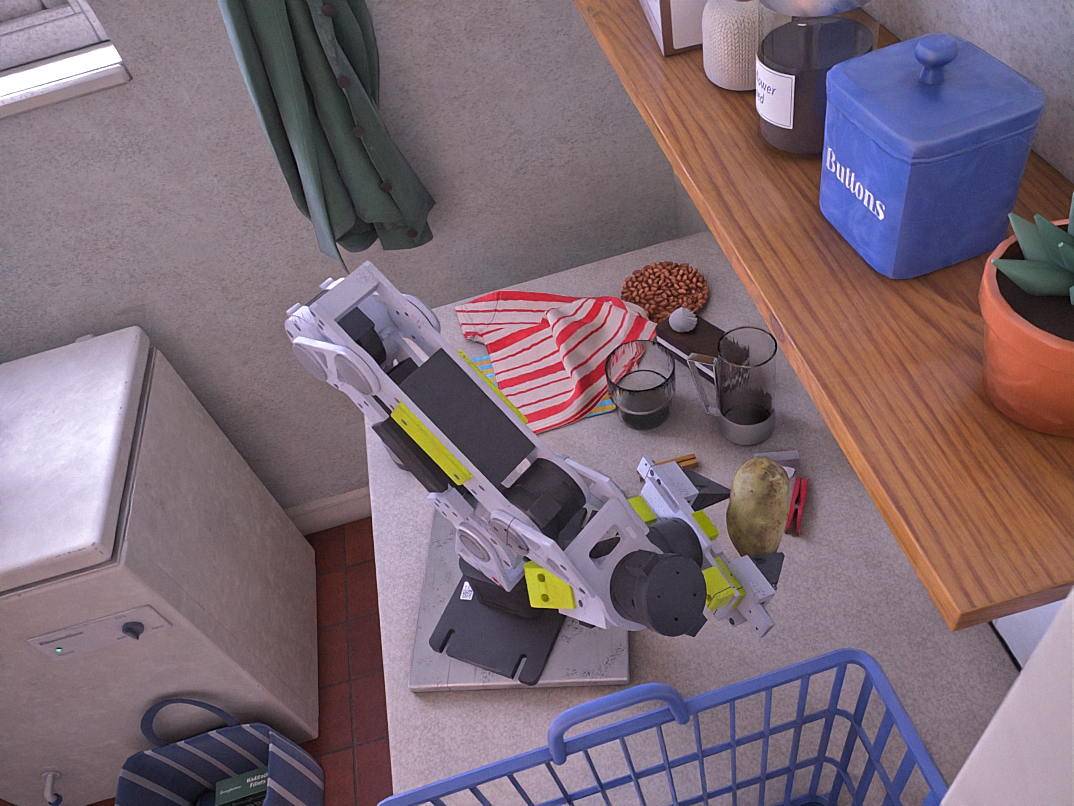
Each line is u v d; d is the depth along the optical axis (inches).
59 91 49.25
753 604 28.32
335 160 50.44
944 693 30.08
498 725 32.36
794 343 19.00
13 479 50.23
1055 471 15.65
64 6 50.47
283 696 64.63
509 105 56.76
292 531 77.26
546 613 34.06
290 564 74.42
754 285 20.62
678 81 27.60
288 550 74.92
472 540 29.81
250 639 61.77
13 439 52.68
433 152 58.09
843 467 37.15
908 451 16.54
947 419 16.86
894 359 18.14
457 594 35.43
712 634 33.17
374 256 63.31
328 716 71.91
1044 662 4.03
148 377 57.99
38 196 54.38
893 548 34.15
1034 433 16.27
